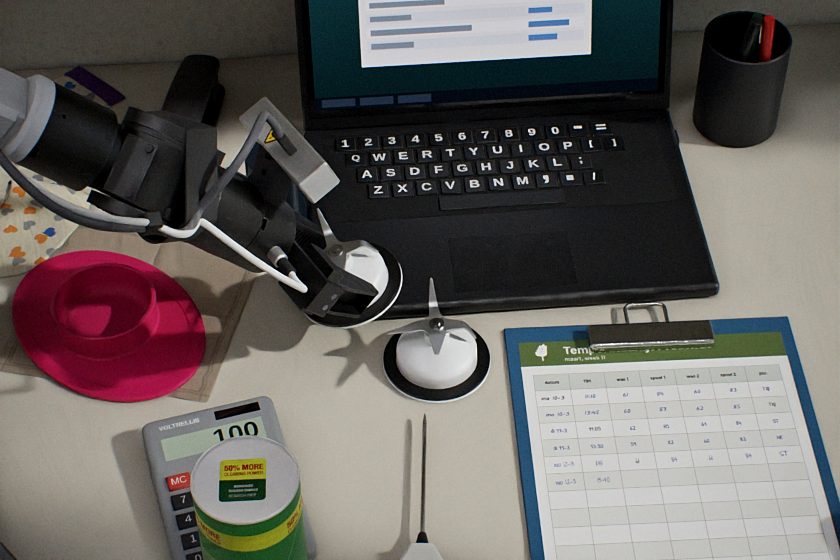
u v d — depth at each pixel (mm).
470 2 1437
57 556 1184
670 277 1353
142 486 1227
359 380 1298
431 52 1454
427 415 1273
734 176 1461
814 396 1286
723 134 1478
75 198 1419
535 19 1449
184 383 1293
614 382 1291
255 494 1003
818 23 1621
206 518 997
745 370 1300
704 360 1307
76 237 1408
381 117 1479
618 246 1378
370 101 1470
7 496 1220
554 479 1226
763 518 1201
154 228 1083
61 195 1414
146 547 1189
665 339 1311
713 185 1453
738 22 1476
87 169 1067
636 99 1492
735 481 1225
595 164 1448
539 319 1342
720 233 1411
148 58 1577
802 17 1614
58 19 1536
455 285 1346
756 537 1190
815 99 1534
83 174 1069
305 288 1155
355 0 1427
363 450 1250
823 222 1420
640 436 1254
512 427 1265
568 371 1299
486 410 1277
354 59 1451
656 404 1276
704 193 1446
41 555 1184
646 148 1462
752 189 1449
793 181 1456
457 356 1284
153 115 1089
